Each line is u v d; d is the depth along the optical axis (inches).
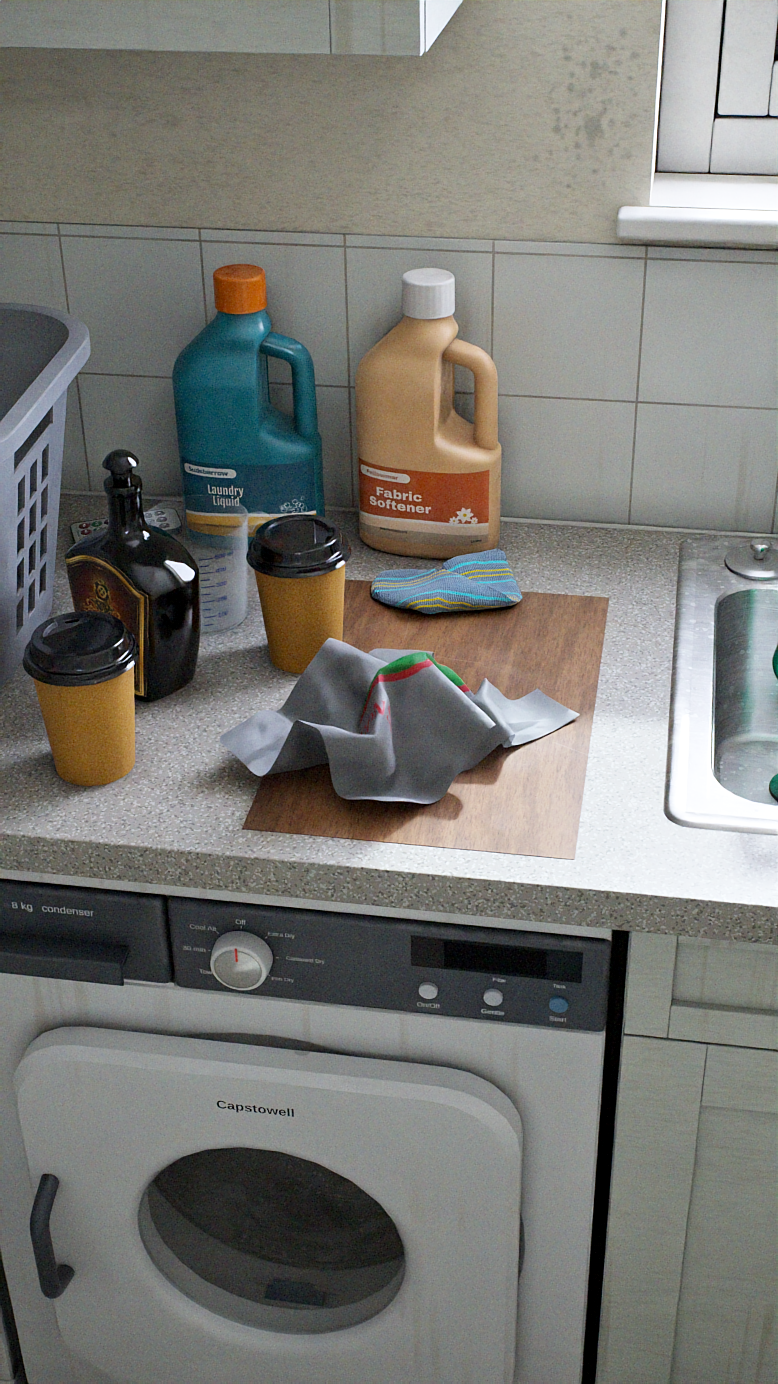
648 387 68.07
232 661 62.50
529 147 64.10
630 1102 57.56
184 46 51.81
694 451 69.19
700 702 59.51
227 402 66.26
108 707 54.33
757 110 66.44
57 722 54.57
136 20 51.65
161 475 73.95
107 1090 59.34
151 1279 64.75
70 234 68.78
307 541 59.54
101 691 53.83
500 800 54.88
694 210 63.89
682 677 60.81
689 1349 64.26
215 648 63.31
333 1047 58.83
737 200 64.87
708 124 66.96
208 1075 58.12
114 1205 62.49
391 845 52.99
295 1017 58.38
